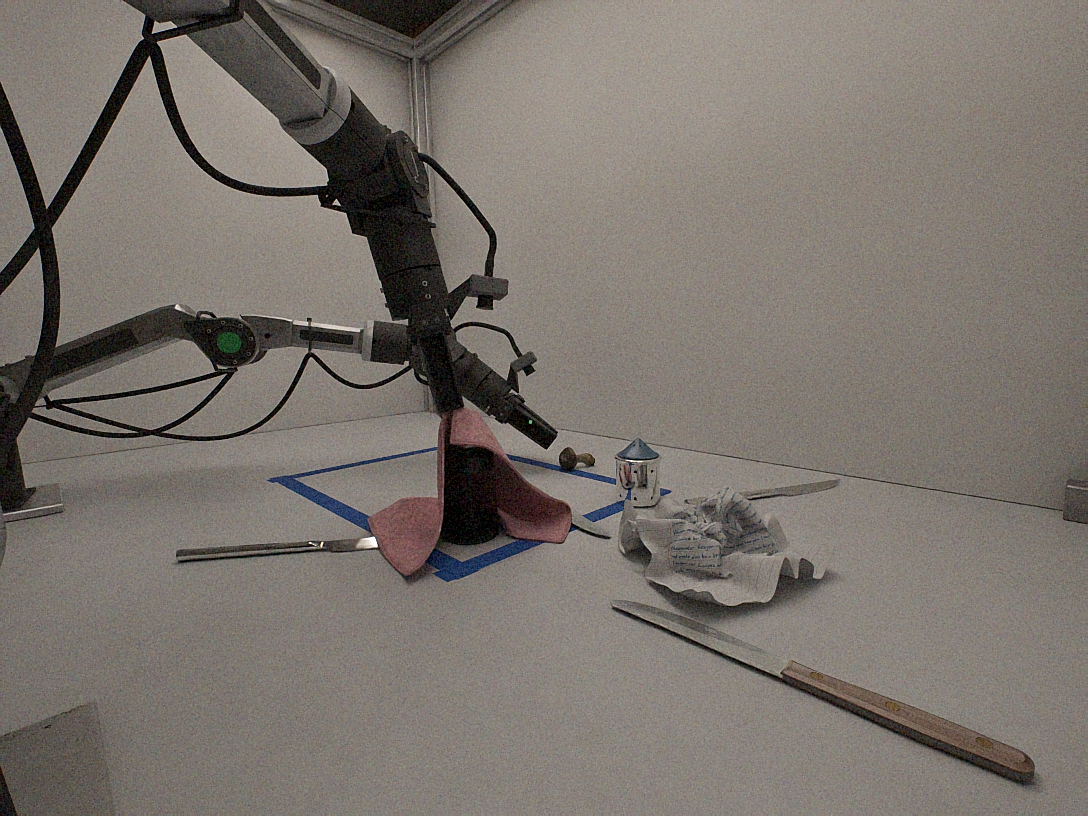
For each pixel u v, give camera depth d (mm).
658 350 894
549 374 1092
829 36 662
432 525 538
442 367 494
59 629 363
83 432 657
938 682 291
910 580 409
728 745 250
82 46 878
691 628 340
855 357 679
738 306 785
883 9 619
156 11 293
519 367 743
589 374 1013
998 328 576
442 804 222
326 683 301
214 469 807
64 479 765
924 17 593
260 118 1070
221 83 1019
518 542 498
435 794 226
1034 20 530
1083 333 529
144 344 627
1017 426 573
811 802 219
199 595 408
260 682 303
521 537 503
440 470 469
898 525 522
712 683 294
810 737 254
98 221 910
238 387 1083
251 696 291
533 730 262
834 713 269
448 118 1246
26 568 464
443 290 478
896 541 484
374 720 271
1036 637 331
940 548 466
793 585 405
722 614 365
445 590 408
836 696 273
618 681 297
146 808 223
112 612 385
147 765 245
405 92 1284
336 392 1226
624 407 960
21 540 530
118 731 267
